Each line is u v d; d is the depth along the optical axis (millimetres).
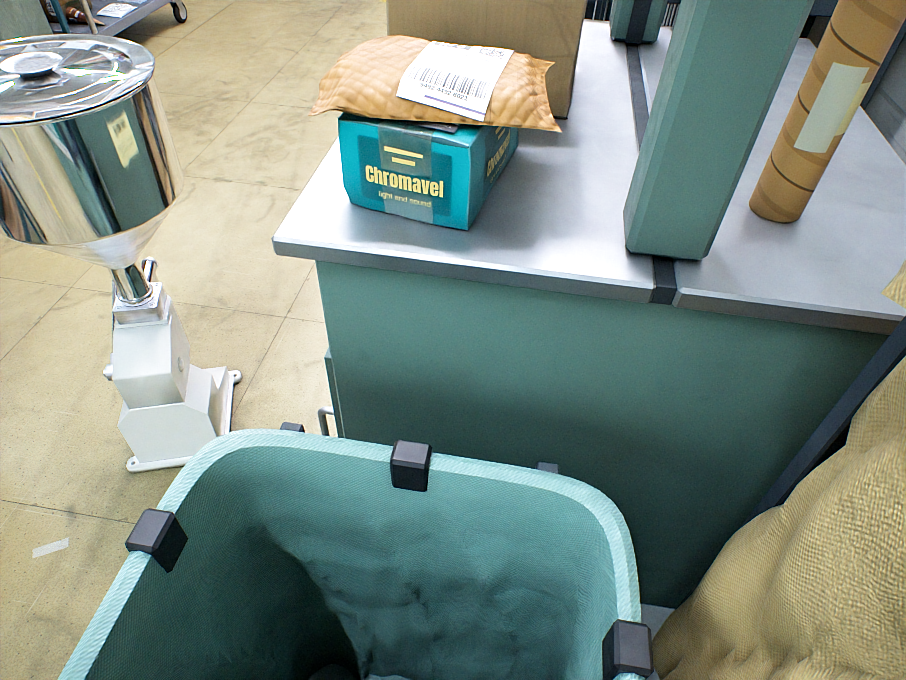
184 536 464
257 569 631
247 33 2993
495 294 494
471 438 641
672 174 420
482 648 774
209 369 1344
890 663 278
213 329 1501
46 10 2540
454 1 572
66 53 844
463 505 516
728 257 478
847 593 295
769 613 371
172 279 1633
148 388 1072
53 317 1513
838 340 469
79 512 1140
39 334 1469
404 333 544
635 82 732
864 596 286
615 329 499
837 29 419
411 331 541
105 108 746
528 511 503
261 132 2252
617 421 582
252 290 1611
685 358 509
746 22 348
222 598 565
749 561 421
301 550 627
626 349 513
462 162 448
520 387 570
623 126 639
